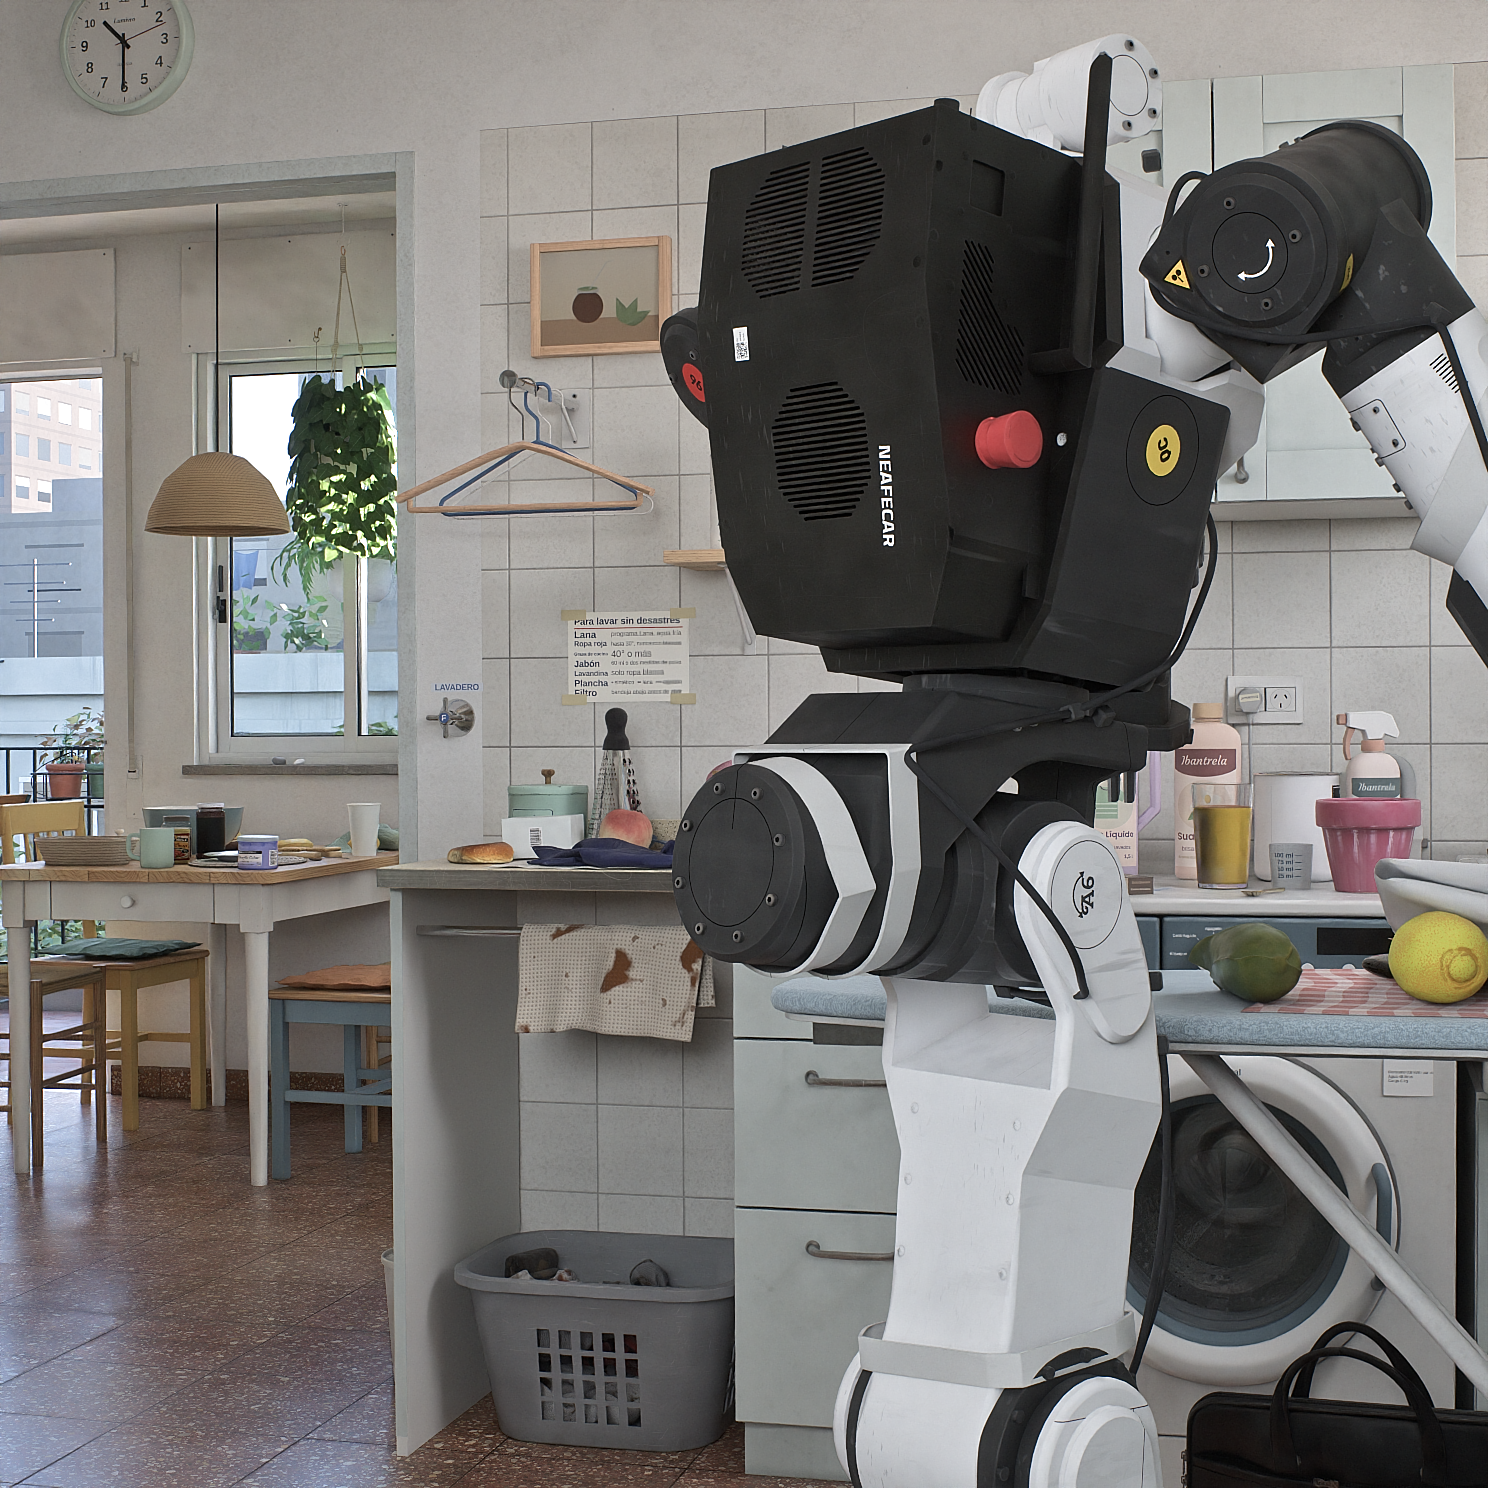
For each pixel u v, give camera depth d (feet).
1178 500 4.561
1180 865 11.302
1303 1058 9.981
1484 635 4.299
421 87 12.951
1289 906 9.978
